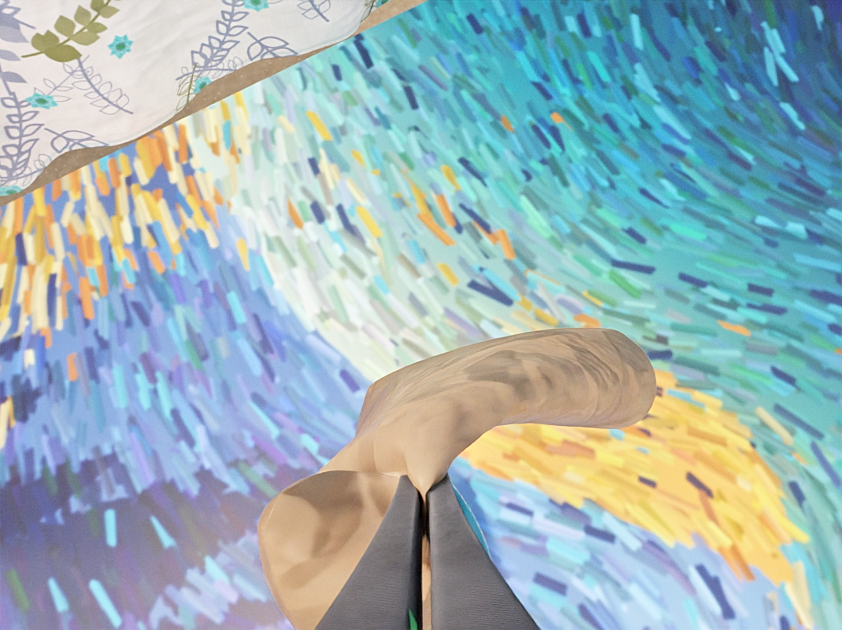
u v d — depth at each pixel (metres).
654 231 0.644
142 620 0.547
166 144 0.678
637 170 0.664
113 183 0.665
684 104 0.686
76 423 0.595
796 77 0.694
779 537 0.561
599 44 0.708
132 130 0.669
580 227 0.646
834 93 0.688
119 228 0.651
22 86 0.583
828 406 0.593
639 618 0.543
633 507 0.569
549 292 0.627
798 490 0.572
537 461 0.581
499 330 0.616
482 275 0.633
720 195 0.655
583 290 0.627
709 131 0.676
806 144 0.671
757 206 0.651
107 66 0.590
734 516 0.566
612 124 0.679
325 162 0.670
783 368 0.603
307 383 0.603
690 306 0.621
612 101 0.687
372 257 0.639
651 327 0.616
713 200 0.653
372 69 0.702
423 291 0.628
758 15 0.717
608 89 0.692
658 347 0.610
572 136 0.676
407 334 0.616
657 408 0.594
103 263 0.640
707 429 0.588
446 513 0.117
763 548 0.558
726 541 0.560
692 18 0.717
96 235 0.649
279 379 0.605
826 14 0.717
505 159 0.669
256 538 0.565
